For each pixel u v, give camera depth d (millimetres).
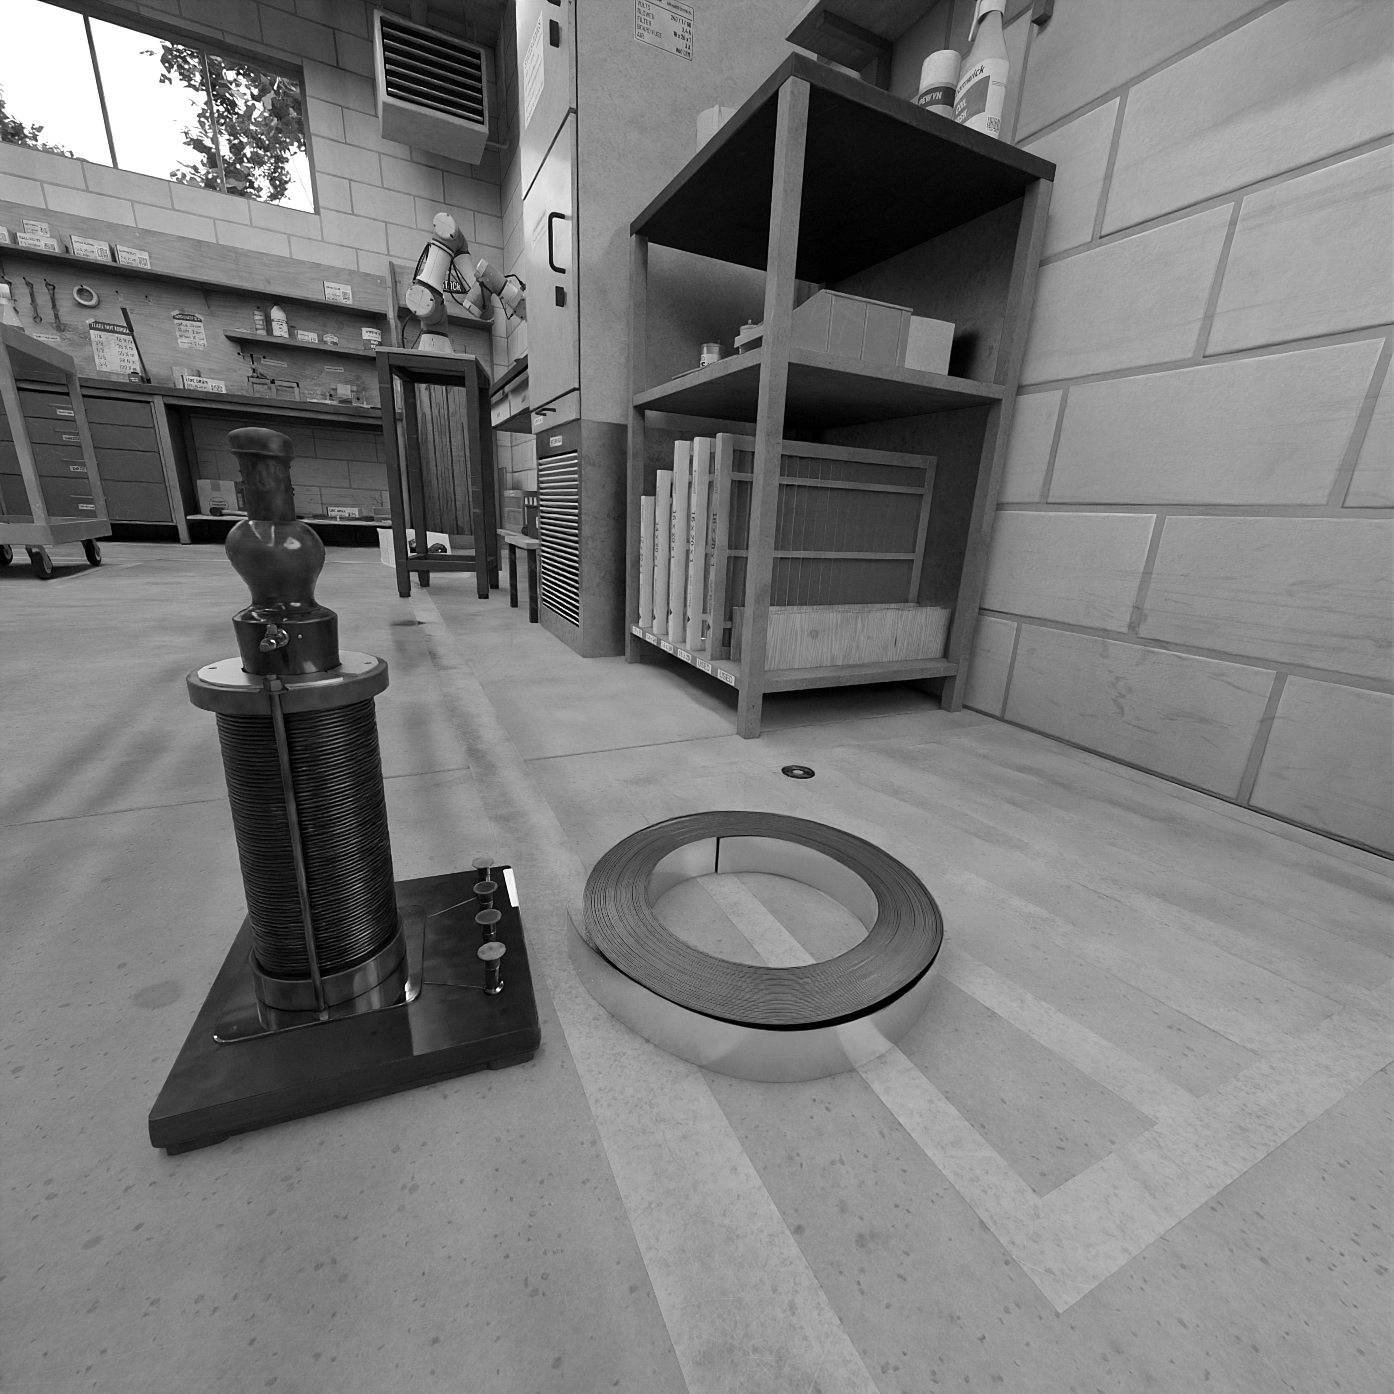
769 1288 316
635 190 1361
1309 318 805
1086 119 1023
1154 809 885
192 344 4250
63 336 3987
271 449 363
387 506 5009
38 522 2279
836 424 1513
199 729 1000
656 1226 340
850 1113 410
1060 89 1055
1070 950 579
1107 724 1069
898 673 1195
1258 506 866
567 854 694
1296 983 554
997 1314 312
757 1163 376
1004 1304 316
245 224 4226
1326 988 550
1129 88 967
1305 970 571
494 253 4871
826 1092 424
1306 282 805
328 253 4446
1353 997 541
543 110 1432
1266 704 877
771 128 934
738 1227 342
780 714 1222
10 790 779
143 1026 451
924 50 1289
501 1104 404
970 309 1200
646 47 1301
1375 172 747
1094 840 788
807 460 1167
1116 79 981
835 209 1165
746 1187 362
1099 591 1062
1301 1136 413
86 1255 318
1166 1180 380
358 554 4014
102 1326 293
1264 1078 455
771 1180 367
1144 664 1010
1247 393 866
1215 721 930
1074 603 1101
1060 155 1063
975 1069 448
